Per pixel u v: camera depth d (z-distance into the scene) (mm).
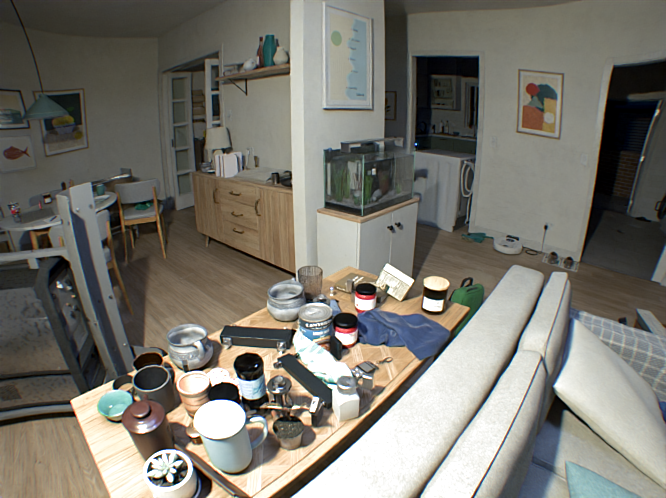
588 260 3292
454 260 3355
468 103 6904
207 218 3421
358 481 530
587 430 913
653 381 1040
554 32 2728
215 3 3096
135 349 1739
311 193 2269
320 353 910
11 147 3204
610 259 3302
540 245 3532
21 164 3322
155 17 3232
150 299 2653
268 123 3150
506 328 944
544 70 2932
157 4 2823
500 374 846
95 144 4032
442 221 4161
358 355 925
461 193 4012
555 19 2682
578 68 2698
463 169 3845
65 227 1157
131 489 508
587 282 2822
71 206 1265
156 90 4486
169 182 4965
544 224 3446
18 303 1152
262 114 3170
